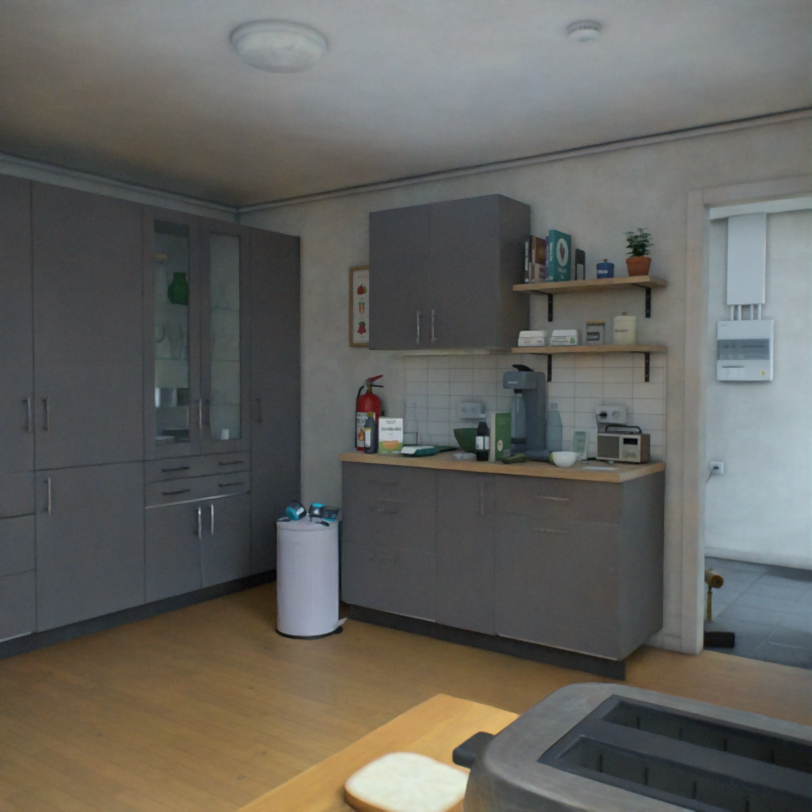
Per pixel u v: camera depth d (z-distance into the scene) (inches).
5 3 97.92
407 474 156.98
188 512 175.32
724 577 206.73
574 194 159.80
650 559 145.02
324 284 198.24
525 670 140.13
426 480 154.42
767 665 142.98
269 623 166.58
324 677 136.53
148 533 166.91
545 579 140.39
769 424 220.40
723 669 140.93
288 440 200.45
